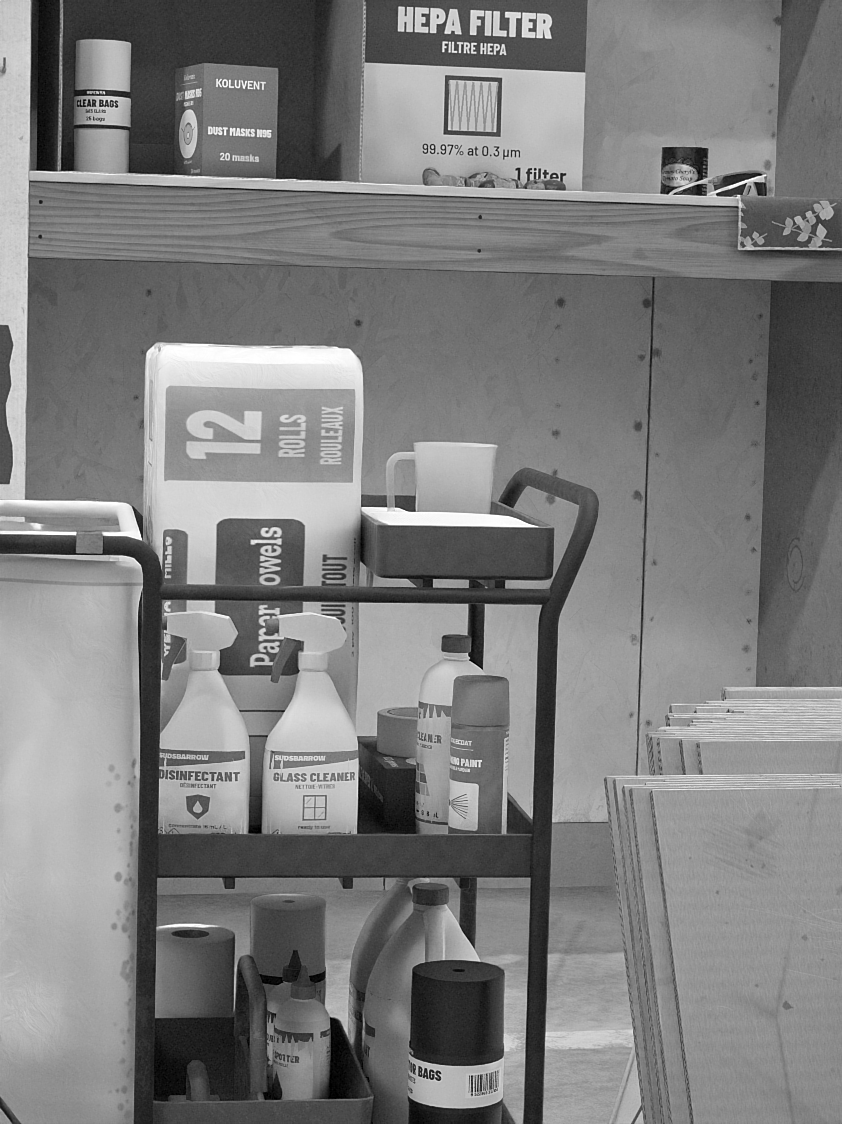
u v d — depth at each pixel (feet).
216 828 9.729
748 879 7.400
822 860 7.468
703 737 7.840
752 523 17.733
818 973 7.325
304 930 11.035
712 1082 7.137
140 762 9.532
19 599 9.494
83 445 16.761
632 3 17.228
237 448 9.919
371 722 17.320
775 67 17.469
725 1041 7.192
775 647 17.474
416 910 10.603
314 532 9.968
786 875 7.428
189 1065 10.335
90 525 16.818
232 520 9.925
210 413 9.871
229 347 10.062
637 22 17.247
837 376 16.431
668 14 17.285
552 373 17.354
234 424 9.893
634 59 17.266
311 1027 10.399
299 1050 10.396
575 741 17.623
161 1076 10.909
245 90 15.005
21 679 9.520
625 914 7.478
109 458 16.803
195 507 9.907
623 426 17.488
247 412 9.893
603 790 17.696
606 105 17.256
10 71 14.328
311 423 9.930
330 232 14.779
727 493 17.677
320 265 14.786
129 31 16.138
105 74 15.253
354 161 15.111
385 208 14.831
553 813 17.638
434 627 17.349
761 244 15.256
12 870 9.607
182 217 14.601
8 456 14.514
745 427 17.660
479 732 9.840
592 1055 13.636
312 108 16.414
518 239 15.006
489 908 16.985
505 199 14.970
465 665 10.189
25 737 9.536
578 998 14.780
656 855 7.408
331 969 15.288
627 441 17.503
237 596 9.509
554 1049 13.728
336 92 15.659
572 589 17.520
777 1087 7.167
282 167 16.410
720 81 17.400
